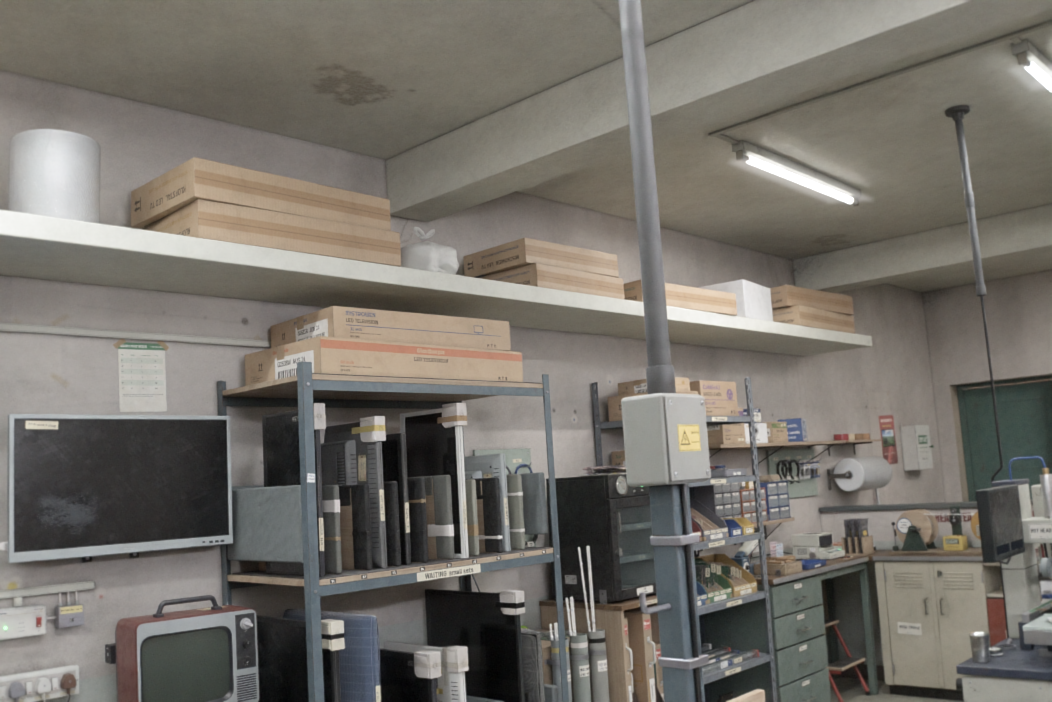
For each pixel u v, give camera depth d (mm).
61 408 3074
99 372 3180
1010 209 5693
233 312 3574
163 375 3341
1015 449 8025
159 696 2806
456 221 4468
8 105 3071
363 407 3931
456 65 3289
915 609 5727
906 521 5917
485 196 3991
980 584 5469
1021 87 3751
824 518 6571
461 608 3853
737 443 5522
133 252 2821
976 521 5634
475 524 3599
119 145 3333
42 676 2879
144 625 2799
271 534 3179
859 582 6368
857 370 7316
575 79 3440
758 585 5153
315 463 3137
